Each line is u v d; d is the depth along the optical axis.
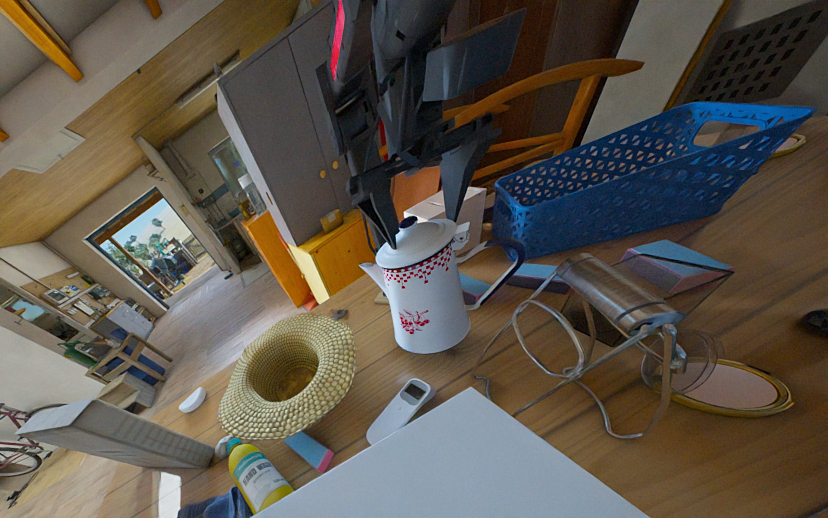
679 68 1.026
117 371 2.530
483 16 1.192
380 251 0.312
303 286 2.260
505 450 0.111
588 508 0.088
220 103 1.064
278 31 3.102
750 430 0.197
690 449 0.205
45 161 2.399
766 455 0.186
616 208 0.347
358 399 0.412
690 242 0.320
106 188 4.067
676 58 1.021
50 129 1.562
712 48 1.009
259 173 1.184
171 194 4.527
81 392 2.659
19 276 3.486
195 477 0.478
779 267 0.258
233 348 2.486
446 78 0.150
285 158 1.151
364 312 0.577
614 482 0.213
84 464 2.355
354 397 0.419
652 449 0.216
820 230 0.262
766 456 0.185
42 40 1.159
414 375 0.390
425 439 0.131
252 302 3.184
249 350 0.556
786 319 0.229
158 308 5.752
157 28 1.401
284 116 1.056
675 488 0.196
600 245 0.384
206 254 10.141
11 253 3.589
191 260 9.498
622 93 1.182
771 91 0.958
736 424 0.202
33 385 2.423
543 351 0.317
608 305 0.147
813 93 0.901
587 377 0.275
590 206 0.352
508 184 0.484
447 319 0.316
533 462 0.103
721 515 0.178
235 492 0.395
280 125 1.070
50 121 1.503
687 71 1.027
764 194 0.315
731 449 0.195
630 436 0.224
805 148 0.329
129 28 1.363
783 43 0.898
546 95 1.194
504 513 0.097
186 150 4.228
